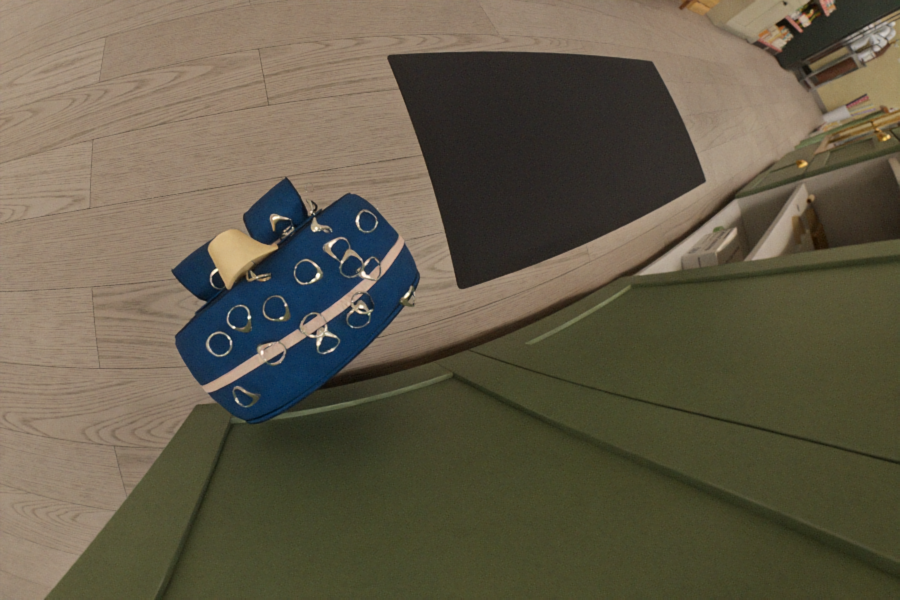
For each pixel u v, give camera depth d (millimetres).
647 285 335
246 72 733
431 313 550
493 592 59
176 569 113
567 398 192
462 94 685
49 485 440
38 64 794
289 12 793
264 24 782
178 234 620
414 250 590
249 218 285
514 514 105
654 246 537
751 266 144
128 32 802
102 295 585
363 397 370
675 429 77
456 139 649
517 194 602
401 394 362
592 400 167
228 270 167
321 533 144
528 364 299
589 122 654
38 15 875
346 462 234
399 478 189
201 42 771
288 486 210
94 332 561
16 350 544
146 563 111
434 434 242
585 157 622
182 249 610
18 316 570
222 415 379
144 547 126
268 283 236
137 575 99
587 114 662
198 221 627
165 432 496
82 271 601
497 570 71
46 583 325
